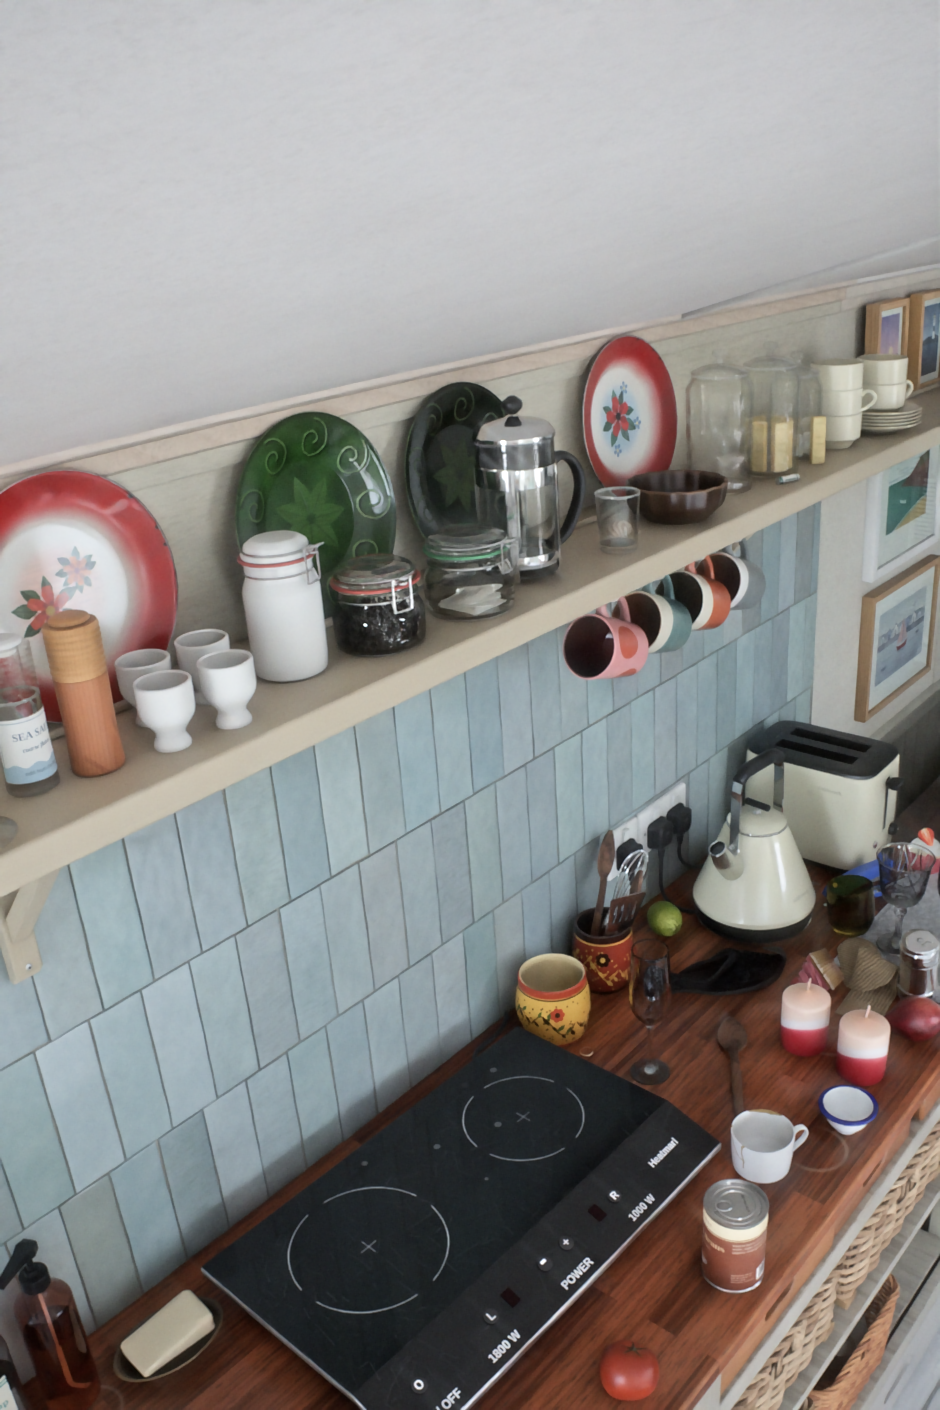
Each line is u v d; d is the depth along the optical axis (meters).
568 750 1.853
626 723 1.961
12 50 0.214
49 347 0.534
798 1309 1.522
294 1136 1.574
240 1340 1.363
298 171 0.362
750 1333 1.348
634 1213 1.447
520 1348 1.289
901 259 1.872
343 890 1.540
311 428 1.311
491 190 0.475
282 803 1.427
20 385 0.618
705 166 0.552
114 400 0.811
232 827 1.376
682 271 1.068
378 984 1.635
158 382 0.787
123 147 0.289
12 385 0.610
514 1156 1.521
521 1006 1.801
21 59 0.219
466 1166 1.511
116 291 0.458
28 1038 1.226
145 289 0.472
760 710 2.319
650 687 1.993
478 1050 1.802
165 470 1.198
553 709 1.798
